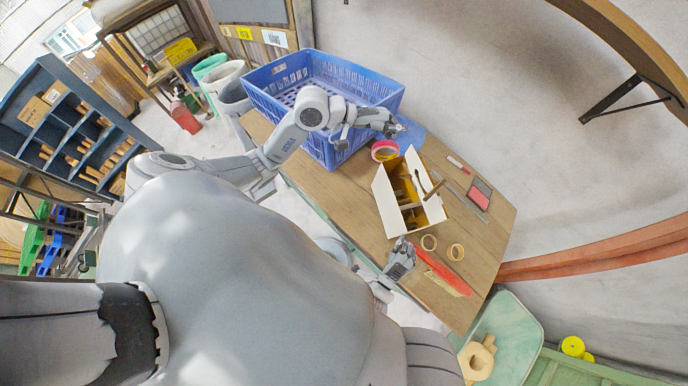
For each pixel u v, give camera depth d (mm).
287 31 711
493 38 264
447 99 526
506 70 297
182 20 1604
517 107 338
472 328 518
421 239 461
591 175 219
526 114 326
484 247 446
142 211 52
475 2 225
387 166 435
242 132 1128
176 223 52
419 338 83
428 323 971
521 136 379
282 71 670
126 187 86
